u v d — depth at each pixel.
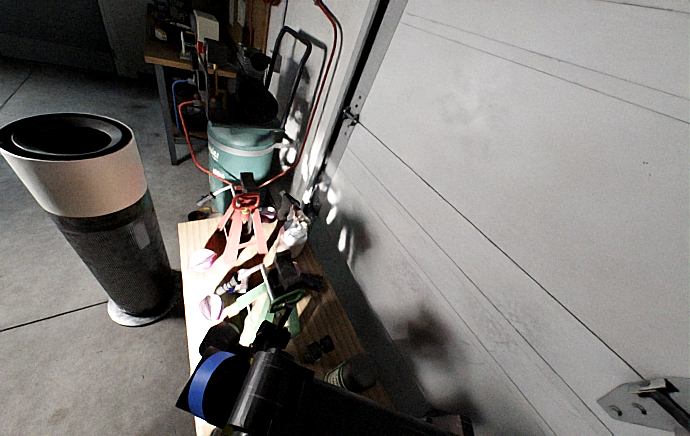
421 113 0.586
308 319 0.694
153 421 0.854
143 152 1.875
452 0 0.493
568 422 0.411
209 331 0.333
